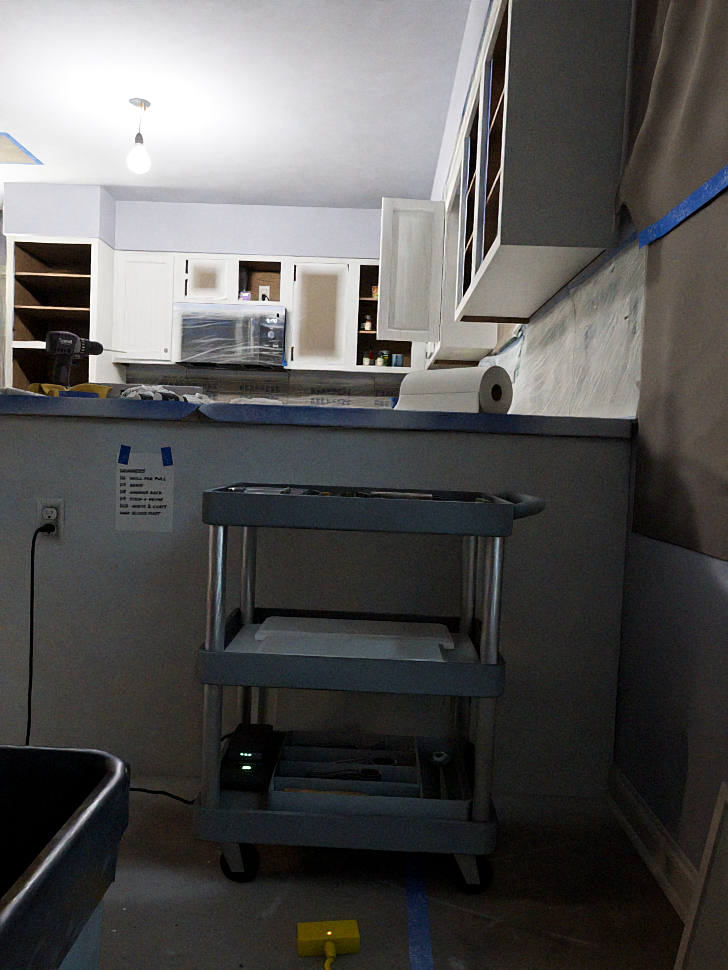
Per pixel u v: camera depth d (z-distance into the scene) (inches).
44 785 24.77
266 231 205.84
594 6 76.65
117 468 72.17
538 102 77.25
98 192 194.66
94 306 197.14
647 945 50.66
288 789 57.50
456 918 52.77
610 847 63.30
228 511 52.56
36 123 157.89
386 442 71.51
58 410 71.02
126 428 72.00
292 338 208.47
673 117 61.71
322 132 156.66
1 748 24.96
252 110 147.71
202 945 48.86
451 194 142.24
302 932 48.67
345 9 112.60
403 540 71.94
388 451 71.54
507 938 50.81
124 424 71.99
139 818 65.00
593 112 77.18
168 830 63.18
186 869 57.50
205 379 221.19
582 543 71.56
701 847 53.09
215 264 208.05
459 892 55.92
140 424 71.95
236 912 52.45
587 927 52.35
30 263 209.24
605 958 49.17
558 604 71.91
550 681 72.30
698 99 55.82
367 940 50.02
